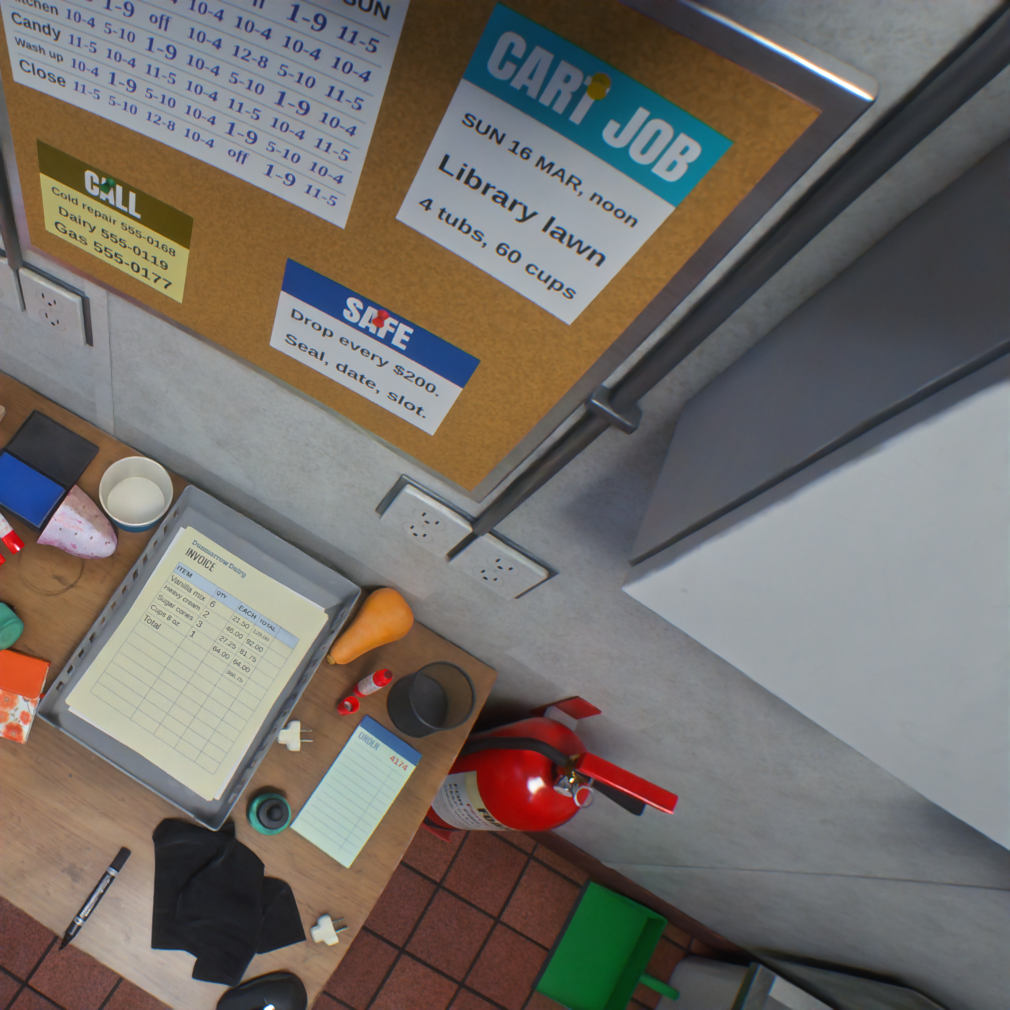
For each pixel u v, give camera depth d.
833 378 0.304
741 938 1.381
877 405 0.262
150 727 1.011
